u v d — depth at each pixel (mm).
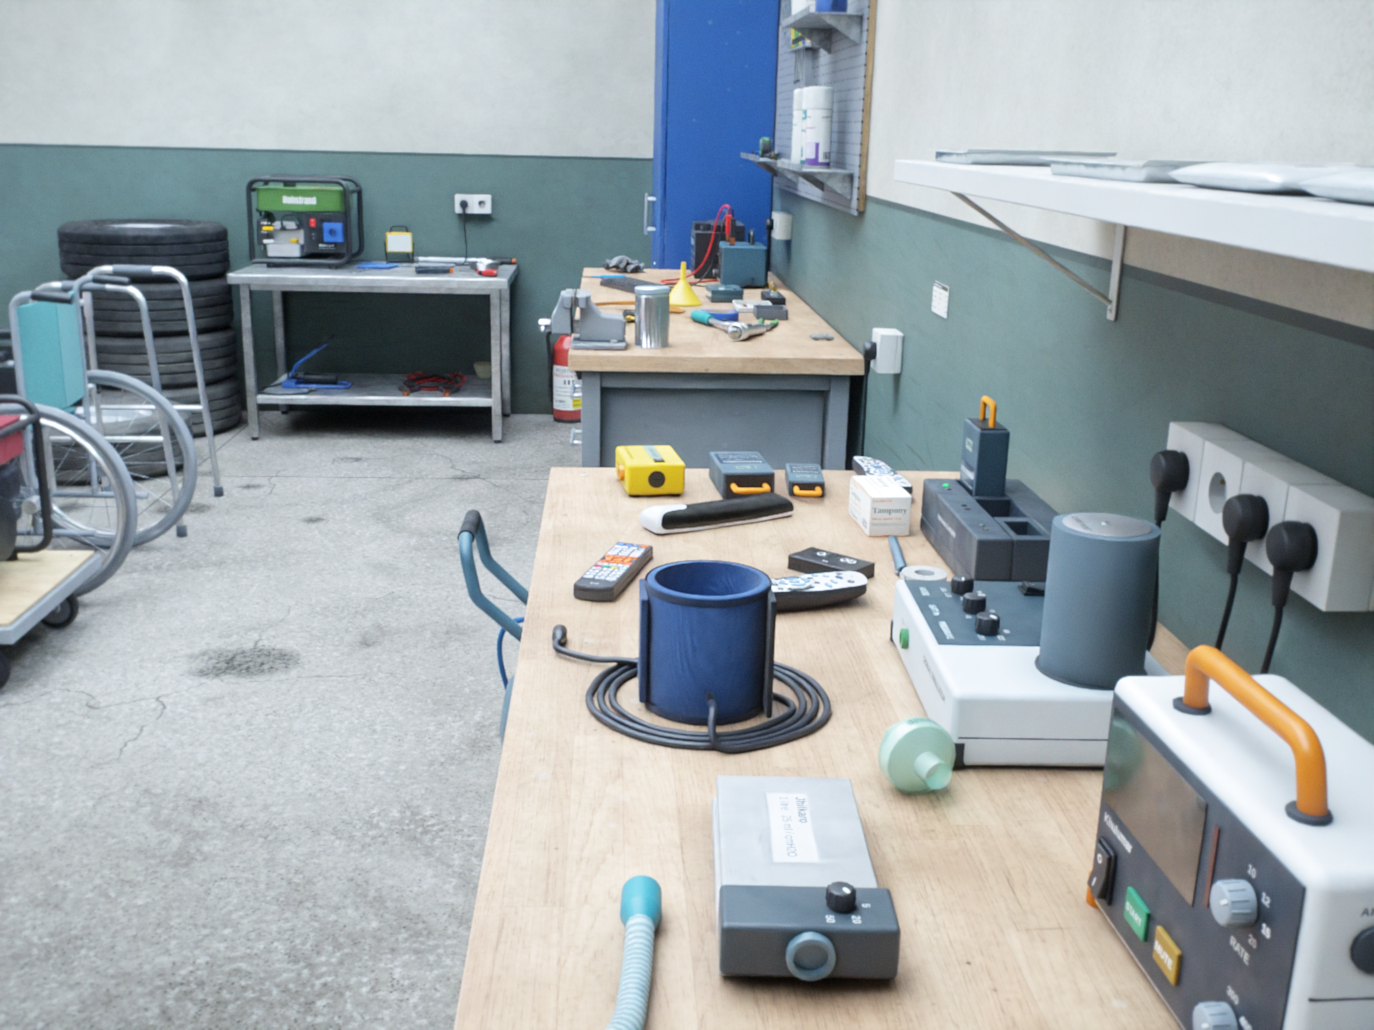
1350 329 1131
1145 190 904
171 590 4167
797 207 4463
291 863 2658
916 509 1940
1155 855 841
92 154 6374
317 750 3136
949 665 1186
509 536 4795
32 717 3270
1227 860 753
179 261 5893
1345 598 1071
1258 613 1286
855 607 1534
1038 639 1249
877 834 1039
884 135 3058
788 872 920
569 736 1193
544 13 6304
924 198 2664
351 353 6689
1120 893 896
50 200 6421
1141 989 858
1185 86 1459
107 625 3869
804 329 3667
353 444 6095
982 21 2259
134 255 5809
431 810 2876
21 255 6483
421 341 6691
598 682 1298
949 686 1150
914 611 1320
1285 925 692
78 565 3735
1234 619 1334
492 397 6114
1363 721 1106
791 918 836
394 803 2901
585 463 3290
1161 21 1524
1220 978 761
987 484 1724
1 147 6345
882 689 1310
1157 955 834
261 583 4249
